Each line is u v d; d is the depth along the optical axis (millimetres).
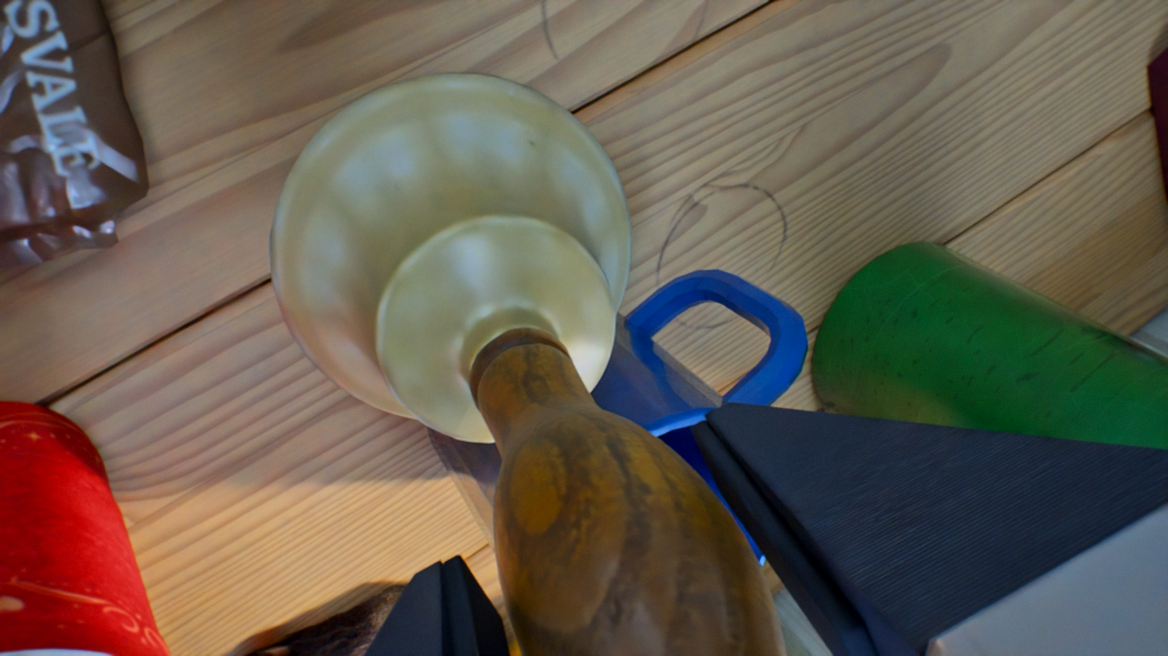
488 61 264
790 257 357
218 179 243
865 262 378
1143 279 488
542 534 91
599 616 80
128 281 243
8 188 211
